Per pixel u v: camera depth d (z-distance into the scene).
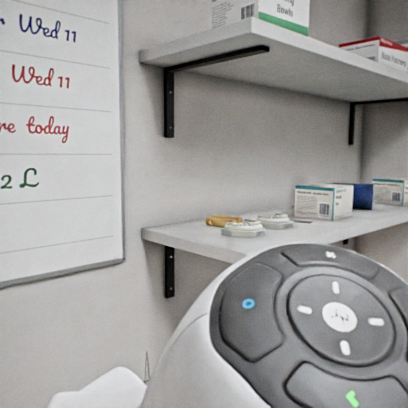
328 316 0.119
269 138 1.062
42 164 0.651
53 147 0.661
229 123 0.953
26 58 0.618
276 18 0.692
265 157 1.058
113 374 0.295
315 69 0.814
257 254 0.153
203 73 0.866
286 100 1.096
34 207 0.649
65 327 0.719
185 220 0.889
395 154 1.339
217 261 0.972
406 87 1.022
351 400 0.100
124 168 0.758
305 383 0.102
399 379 0.106
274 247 0.144
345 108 1.316
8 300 0.647
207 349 0.117
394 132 1.335
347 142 1.348
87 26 0.679
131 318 0.816
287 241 0.694
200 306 0.132
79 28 0.670
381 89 1.058
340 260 0.136
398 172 1.337
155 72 0.796
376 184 1.228
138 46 0.764
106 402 0.221
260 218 0.820
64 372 0.726
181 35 0.831
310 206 0.933
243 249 0.635
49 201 0.665
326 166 1.271
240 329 0.115
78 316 0.735
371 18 1.357
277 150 1.090
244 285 0.127
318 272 0.132
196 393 0.117
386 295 0.127
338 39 1.246
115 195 0.749
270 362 0.107
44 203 0.660
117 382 0.288
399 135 1.324
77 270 0.712
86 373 0.758
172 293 0.872
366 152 1.409
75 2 0.661
